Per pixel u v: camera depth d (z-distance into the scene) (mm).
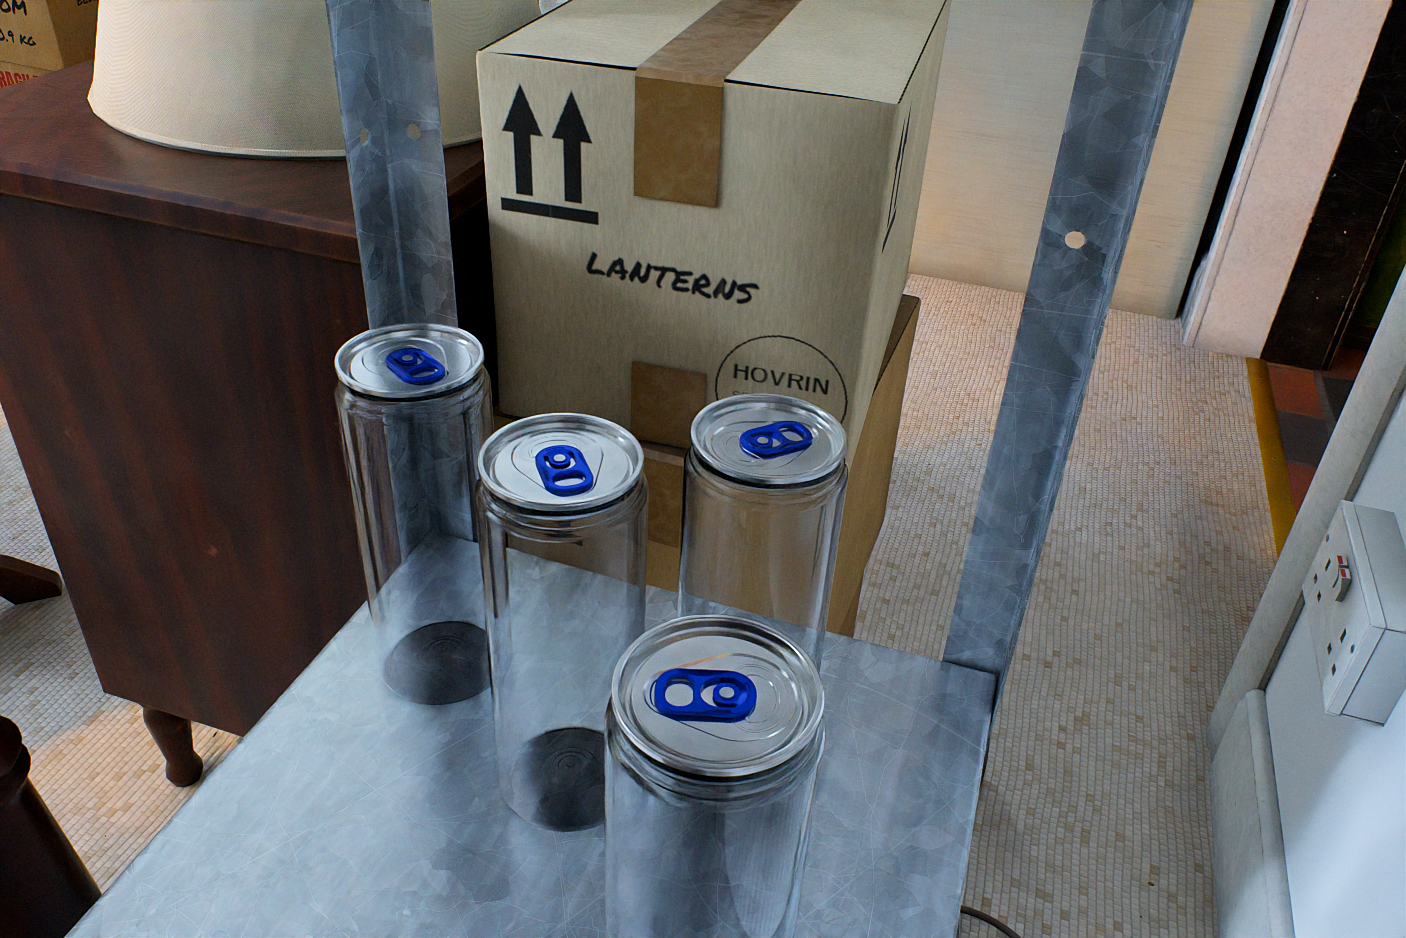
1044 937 958
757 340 656
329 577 786
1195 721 1176
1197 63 1755
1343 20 1579
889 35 684
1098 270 405
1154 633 1288
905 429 1629
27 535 1334
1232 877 964
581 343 691
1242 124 1902
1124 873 1015
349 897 405
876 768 466
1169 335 1926
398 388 403
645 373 688
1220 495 1528
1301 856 862
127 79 701
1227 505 1509
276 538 782
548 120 617
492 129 629
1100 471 1563
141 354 728
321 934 392
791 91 574
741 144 595
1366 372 908
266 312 674
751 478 363
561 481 362
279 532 778
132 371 739
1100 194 391
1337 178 1686
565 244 656
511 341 704
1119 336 1913
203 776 1054
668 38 645
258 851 419
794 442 384
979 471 1548
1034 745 1137
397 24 442
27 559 1298
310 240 619
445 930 396
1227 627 1302
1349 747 815
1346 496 929
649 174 617
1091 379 1782
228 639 864
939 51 785
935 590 1332
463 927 397
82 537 855
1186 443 1636
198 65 675
